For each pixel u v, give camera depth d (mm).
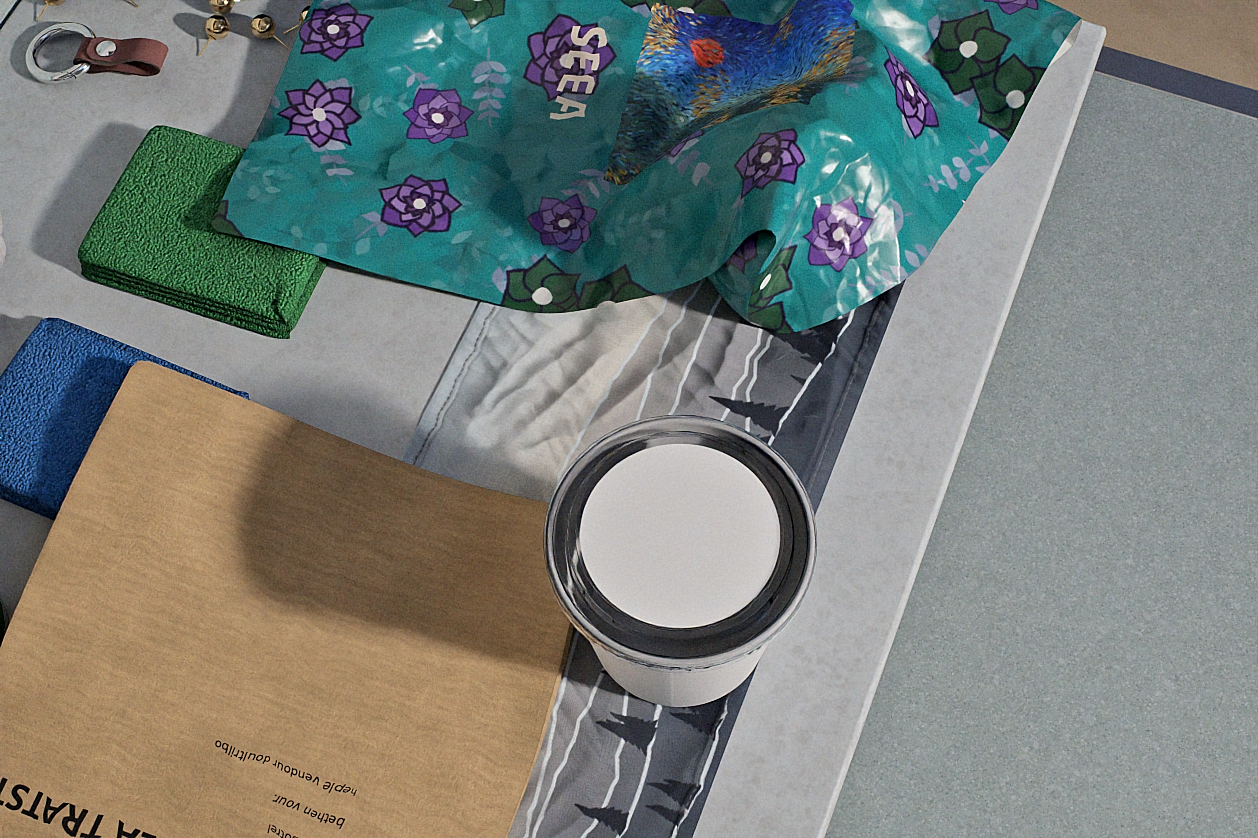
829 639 700
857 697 689
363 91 815
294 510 719
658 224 755
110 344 751
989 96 808
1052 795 1576
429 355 763
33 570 697
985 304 770
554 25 828
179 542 706
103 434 717
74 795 668
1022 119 815
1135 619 1651
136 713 677
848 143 734
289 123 806
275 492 720
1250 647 1636
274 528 715
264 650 694
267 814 662
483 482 734
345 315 773
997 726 1606
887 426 743
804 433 741
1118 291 1816
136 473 713
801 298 755
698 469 636
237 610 700
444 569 711
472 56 829
